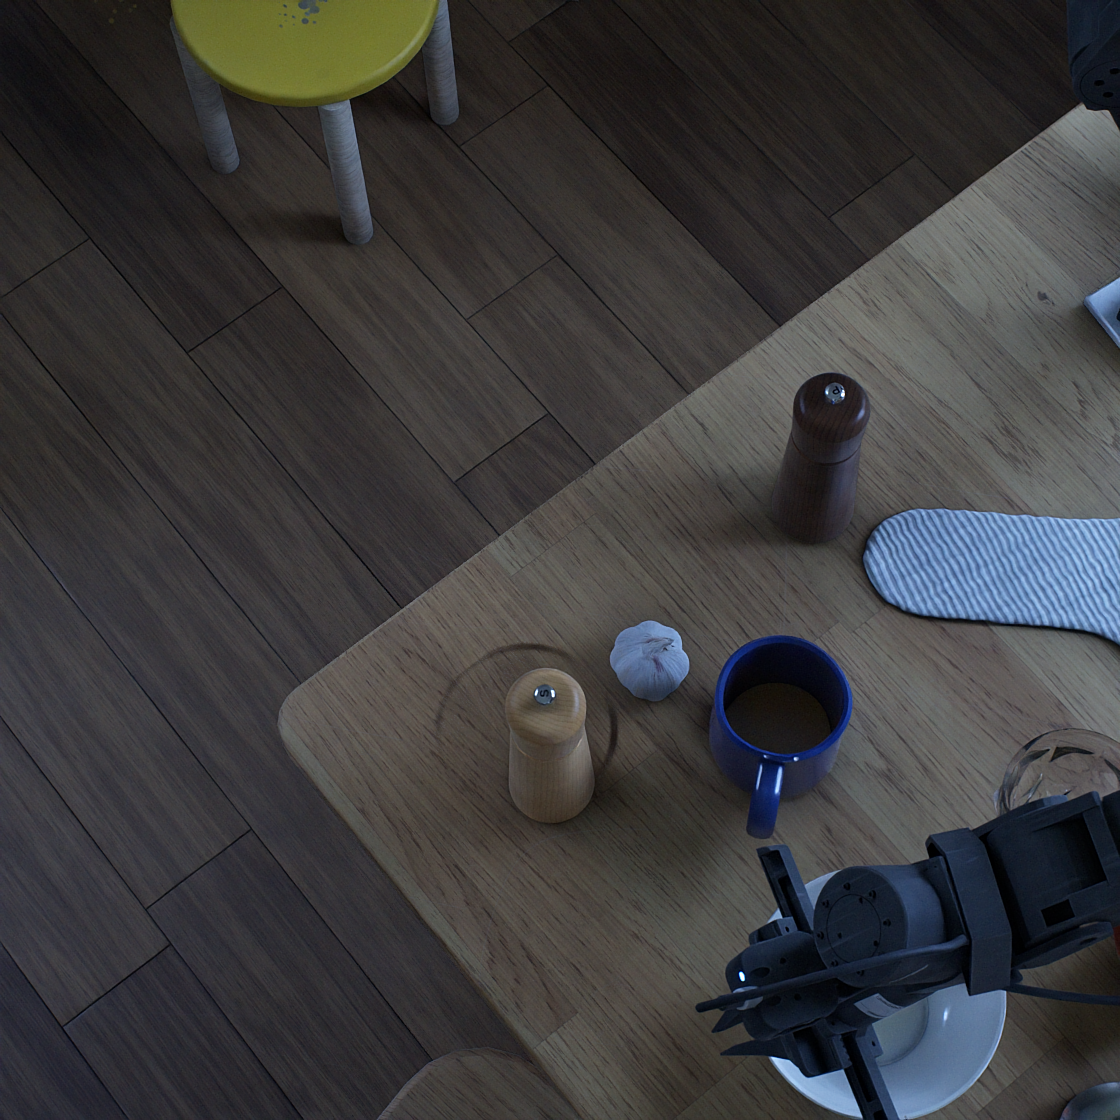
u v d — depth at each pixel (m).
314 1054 2.211
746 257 2.533
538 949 1.487
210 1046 2.216
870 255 2.531
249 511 2.428
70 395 2.484
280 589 2.394
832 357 1.645
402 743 1.541
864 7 2.654
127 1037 2.220
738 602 1.575
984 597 1.567
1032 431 1.620
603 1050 1.462
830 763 1.489
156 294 2.529
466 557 2.404
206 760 2.325
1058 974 1.475
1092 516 1.595
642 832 1.515
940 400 1.630
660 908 1.496
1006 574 1.574
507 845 1.514
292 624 2.379
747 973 1.235
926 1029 1.450
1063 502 1.599
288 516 2.425
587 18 2.656
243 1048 2.214
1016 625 1.565
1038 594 1.568
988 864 1.216
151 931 2.259
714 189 2.566
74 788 2.316
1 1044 2.220
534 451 2.448
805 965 1.247
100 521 2.427
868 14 2.650
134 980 2.241
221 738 2.333
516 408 2.468
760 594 1.577
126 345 2.506
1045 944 1.210
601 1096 1.451
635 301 2.514
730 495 1.606
